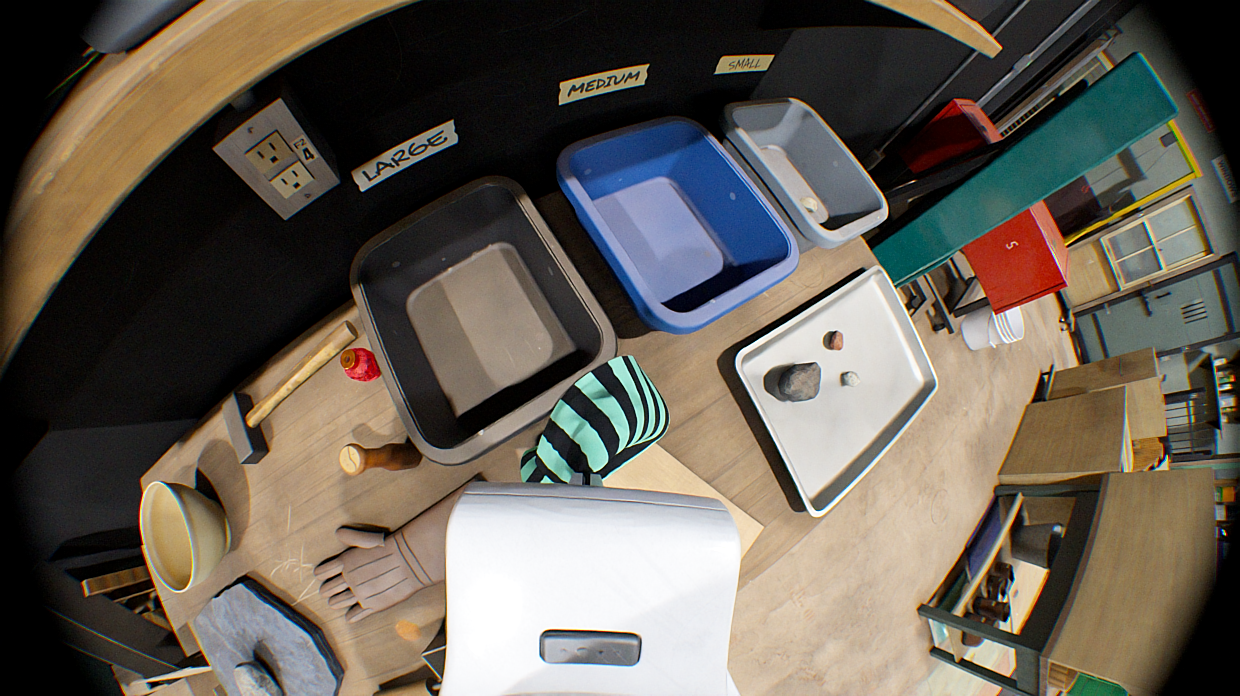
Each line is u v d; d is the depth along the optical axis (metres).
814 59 0.475
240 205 0.206
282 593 0.295
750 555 0.413
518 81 0.314
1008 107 1.685
